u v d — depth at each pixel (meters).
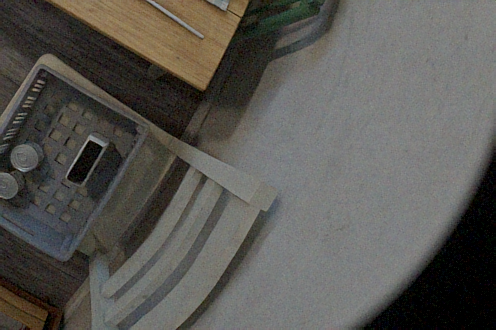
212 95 1.231
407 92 0.296
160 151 0.880
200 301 0.359
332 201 0.322
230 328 0.301
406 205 0.204
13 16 1.453
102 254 0.785
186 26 0.669
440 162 0.192
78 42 1.422
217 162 0.568
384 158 0.278
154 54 0.666
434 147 0.210
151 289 0.475
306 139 0.478
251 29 0.793
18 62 1.401
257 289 0.326
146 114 1.341
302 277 0.271
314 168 0.407
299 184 0.418
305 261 0.289
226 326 0.312
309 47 0.665
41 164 0.873
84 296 1.005
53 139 0.886
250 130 0.737
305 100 0.559
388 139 0.289
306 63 0.640
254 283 0.342
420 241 0.158
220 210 0.612
